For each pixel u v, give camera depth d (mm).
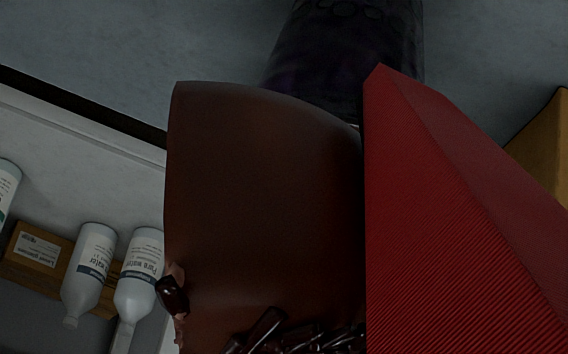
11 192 1881
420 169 66
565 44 462
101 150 1799
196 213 69
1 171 1875
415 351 55
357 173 79
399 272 61
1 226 1852
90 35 526
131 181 1872
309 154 77
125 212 1981
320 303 68
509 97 503
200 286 65
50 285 2125
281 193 72
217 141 75
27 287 2163
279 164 74
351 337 67
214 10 490
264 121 78
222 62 524
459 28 468
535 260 51
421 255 60
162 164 1832
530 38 463
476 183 60
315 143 79
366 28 402
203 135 75
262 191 72
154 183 1862
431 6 459
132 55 534
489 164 68
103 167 1849
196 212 69
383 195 70
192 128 76
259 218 70
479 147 72
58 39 534
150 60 535
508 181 67
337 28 401
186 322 65
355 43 395
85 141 1785
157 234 2003
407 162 69
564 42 461
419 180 65
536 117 507
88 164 1850
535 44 466
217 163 73
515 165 74
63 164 1869
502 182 65
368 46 395
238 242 68
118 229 2050
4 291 2235
